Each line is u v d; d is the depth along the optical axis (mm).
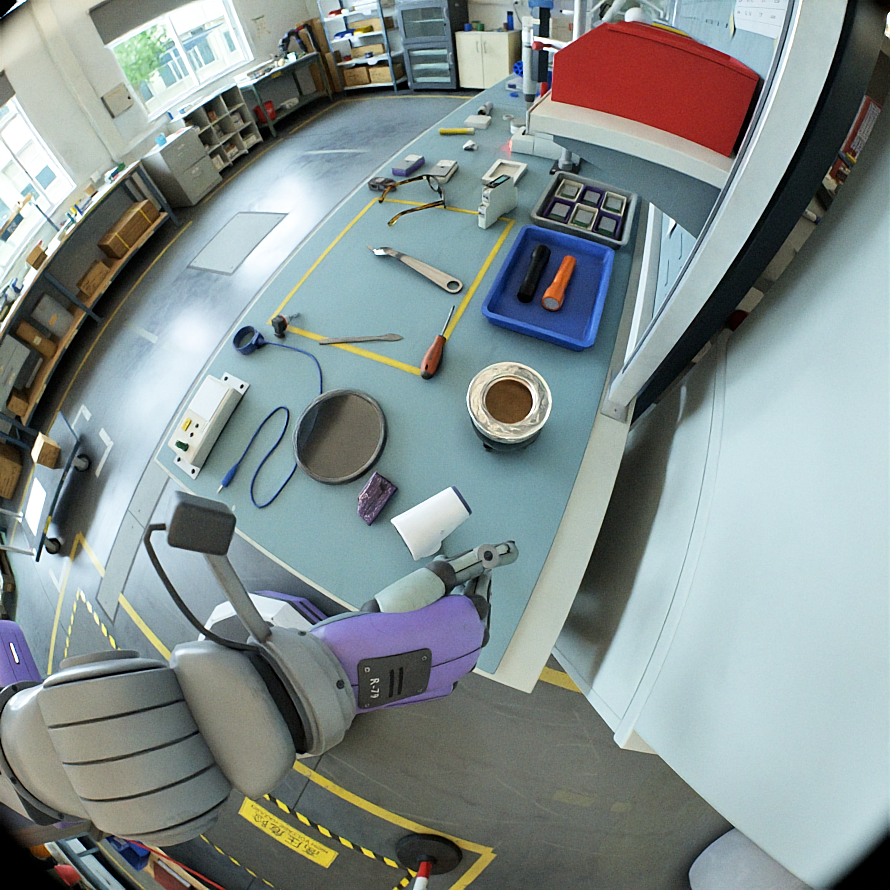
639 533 465
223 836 644
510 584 403
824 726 60
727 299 402
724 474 292
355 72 2956
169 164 2003
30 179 1027
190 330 1732
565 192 664
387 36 2383
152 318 1859
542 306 551
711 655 190
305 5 2177
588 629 479
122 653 75
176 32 1310
